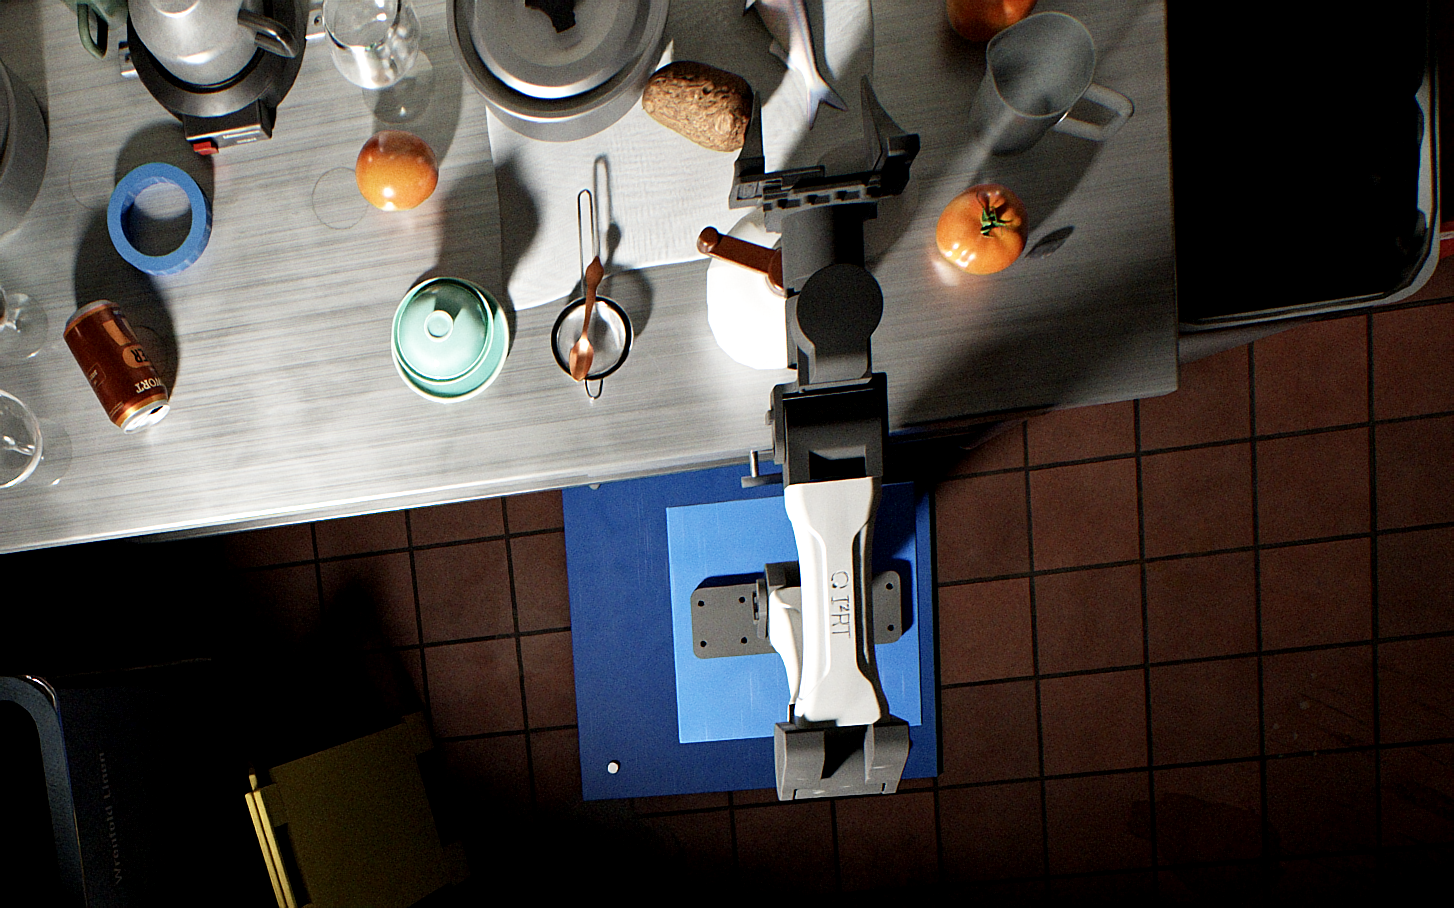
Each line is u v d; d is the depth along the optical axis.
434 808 2.594
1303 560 2.301
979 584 2.385
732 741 2.476
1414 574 2.278
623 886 2.560
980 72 1.486
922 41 1.490
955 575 2.389
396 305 1.617
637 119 1.546
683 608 1.618
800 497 1.174
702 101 1.472
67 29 1.628
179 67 1.507
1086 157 1.483
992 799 2.436
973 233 1.459
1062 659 2.383
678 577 1.613
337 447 1.653
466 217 1.590
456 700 2.556
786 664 1.423
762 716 1.622
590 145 1.557
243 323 1.648
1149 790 2.393
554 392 1.605
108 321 1.614
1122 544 2.340
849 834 2.483
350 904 2.217
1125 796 2.401
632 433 1.598
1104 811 2.410
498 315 1.592
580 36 1.444
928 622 2.393
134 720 2.245
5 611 2.665
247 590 2.586
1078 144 1.482
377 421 1.641
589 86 1.449
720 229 1.550
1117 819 2.408
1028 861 2.442
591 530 2.458
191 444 1.680
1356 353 2.242
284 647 2.591
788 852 2.505
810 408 1.167
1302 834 2.366
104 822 2.094
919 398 1.545
